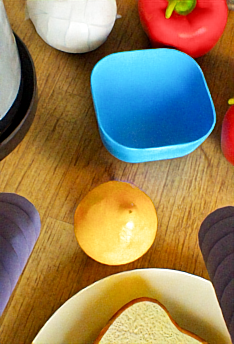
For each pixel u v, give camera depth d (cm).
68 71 43.9
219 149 41.5
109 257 31.1
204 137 36.4
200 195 39.2
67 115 41.6
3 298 7.1
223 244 8.2
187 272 36.0
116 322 30.7
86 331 31.9
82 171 39.2
